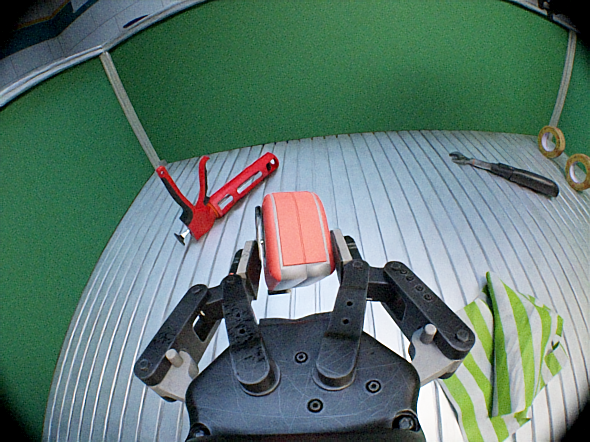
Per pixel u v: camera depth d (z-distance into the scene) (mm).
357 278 106
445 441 199
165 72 638
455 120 718
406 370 62
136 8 915
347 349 66
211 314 114
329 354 66
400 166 636
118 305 463
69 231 489
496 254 386
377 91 686
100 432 243
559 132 465
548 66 428
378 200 557
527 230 398
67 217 484
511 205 459
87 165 559
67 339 399
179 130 815
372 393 58
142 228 650
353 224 519
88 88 515
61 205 463
